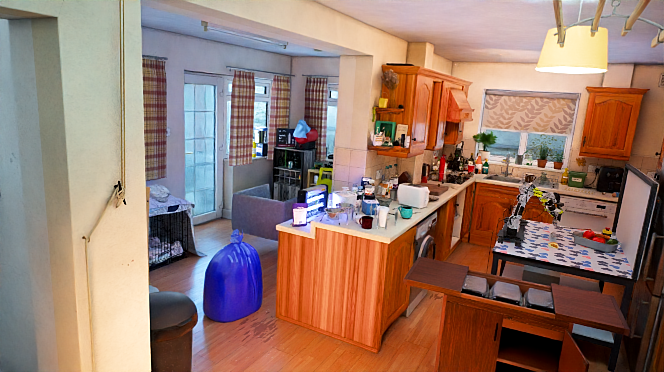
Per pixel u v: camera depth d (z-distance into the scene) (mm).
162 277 4199
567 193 5119
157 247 4408
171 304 2245
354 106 3896
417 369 3010
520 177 5910
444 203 4570
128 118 1749
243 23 2430
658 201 3083
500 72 5838
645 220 2884
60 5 1459
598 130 5120
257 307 3636
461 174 5788
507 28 3323
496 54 4995
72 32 1507
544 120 5760
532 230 4008
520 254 3325
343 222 3260
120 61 1638
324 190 3706
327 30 3003
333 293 3276
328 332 3348
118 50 1667
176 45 4921
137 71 1753
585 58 1995
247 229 4744
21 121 1666
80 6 1517
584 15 2713
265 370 2894
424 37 4050
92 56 1581
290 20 2609
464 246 5701
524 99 5836
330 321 3329
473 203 5799
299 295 3437
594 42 1992
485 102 6081
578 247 3590
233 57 5762
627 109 4953
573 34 2009
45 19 1492
